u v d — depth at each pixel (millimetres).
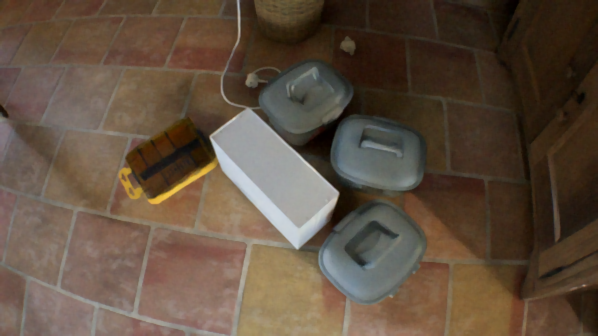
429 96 1197
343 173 947
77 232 996
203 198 1048
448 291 924
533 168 951
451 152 1106
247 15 1357
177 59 1267
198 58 1267
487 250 970
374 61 1257
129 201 1041
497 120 1157
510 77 1241
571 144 762
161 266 961
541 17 909
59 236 988
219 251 981
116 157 1104
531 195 1037
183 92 1205
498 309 889
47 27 1389
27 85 1245
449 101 1189
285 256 976
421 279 941
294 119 998
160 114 1170
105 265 956
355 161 943
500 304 895
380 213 883
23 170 1083
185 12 1373
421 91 1204
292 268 962
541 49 930
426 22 1349
